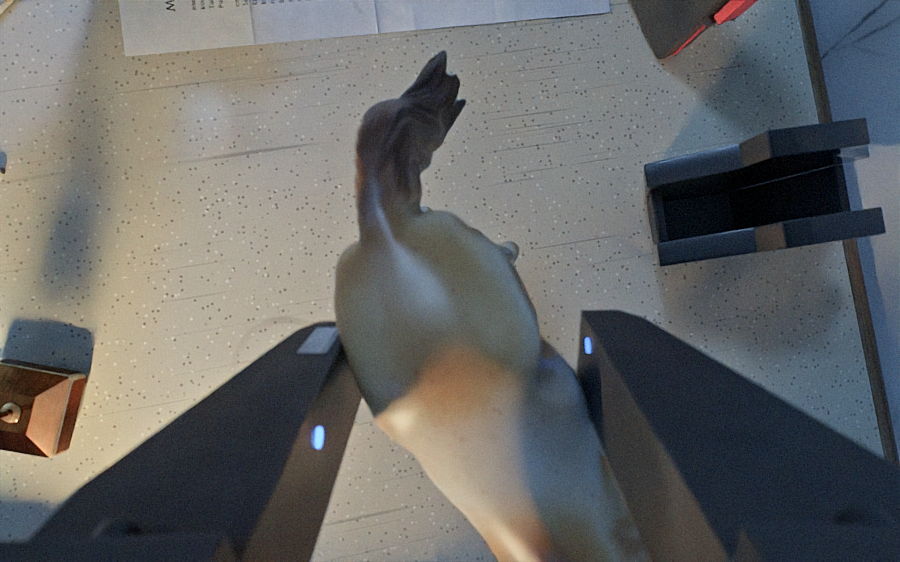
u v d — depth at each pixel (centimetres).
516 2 27.4
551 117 27.4
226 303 25.5
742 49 28.5
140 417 25.0
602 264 27.3
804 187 24.0
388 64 26.7
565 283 27.1
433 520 26.0
